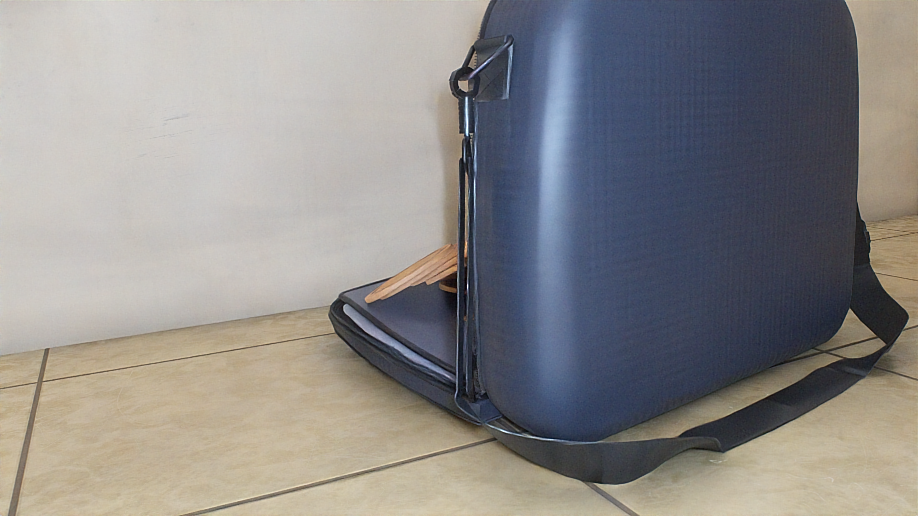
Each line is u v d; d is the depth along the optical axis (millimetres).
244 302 890
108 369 721
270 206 886
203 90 832
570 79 440
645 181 486
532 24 447
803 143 600
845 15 618
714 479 456
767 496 432
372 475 484
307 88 883
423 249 983
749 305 581
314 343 779
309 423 572
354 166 924
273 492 466
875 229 1299
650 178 488
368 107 920
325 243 923
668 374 528
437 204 982
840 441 497
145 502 458
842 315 681
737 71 532
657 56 478
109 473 499
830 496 428
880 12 1307
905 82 1368
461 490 459
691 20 494
